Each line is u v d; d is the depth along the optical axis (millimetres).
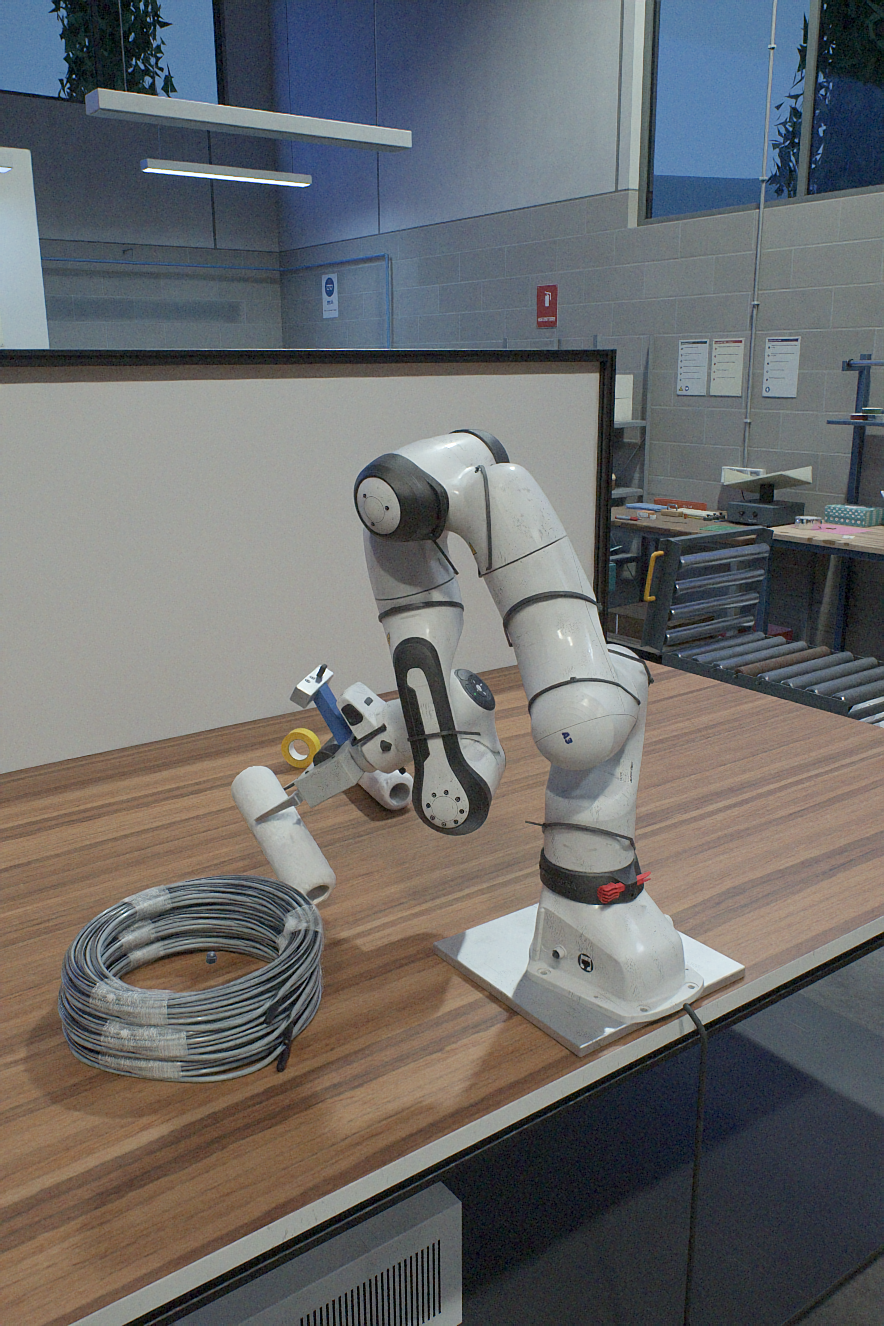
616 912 1284
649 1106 2158
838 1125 2099
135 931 1361
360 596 2444
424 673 1351
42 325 5094
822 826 1787
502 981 1321
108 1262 931
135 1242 952
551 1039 1231
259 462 2231
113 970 1329
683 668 3677
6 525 1966
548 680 1208
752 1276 1755
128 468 2075
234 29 8910
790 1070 2263
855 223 5171
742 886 1586
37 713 2071
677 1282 1745
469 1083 1158
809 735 2221
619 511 6064
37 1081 1168
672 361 6195
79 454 2016
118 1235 960
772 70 5385
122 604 2124
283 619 2340
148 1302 911
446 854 1698
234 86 9006
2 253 4929
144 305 8940
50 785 1994
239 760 2111
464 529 1259
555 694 1190
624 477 6640
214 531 2205
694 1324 1668
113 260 8538
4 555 1975
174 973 1373
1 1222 975
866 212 5118
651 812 1849
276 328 9669
